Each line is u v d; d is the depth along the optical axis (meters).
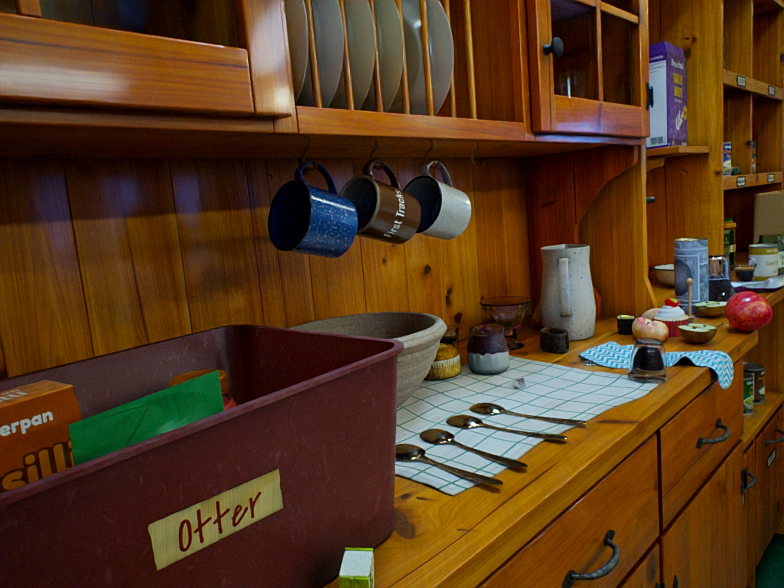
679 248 1.430
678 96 1.727
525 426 0.825
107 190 0.794
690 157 1.850
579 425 0.814
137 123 0.520
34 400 0.480
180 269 0.872
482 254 1.414
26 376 0.575
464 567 0.529
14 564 0.318
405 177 1.211
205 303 0.903
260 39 0.583
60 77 0.457
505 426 0.831
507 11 0.965
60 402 0.497
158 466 0.377
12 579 0.318
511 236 1.501
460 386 1.027
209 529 0.411
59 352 0.760
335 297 1.089
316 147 0.869
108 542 0.356
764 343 1.864
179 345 0.697
